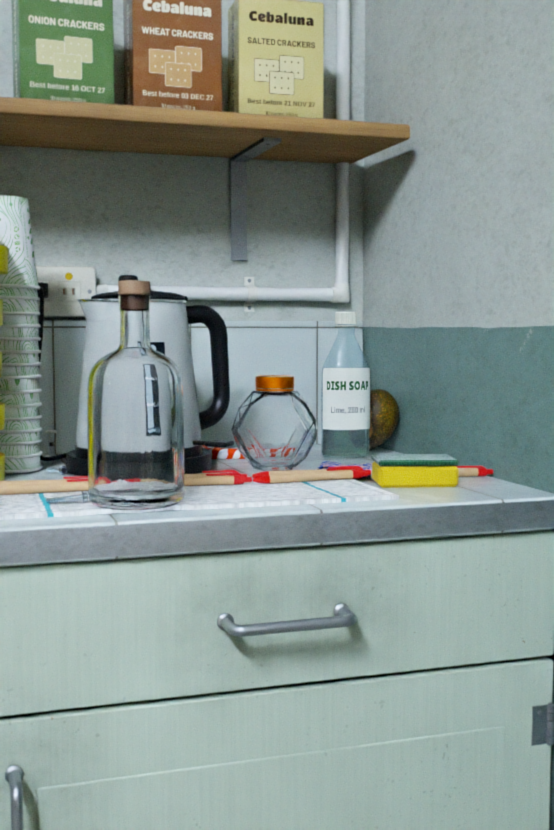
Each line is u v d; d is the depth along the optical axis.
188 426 1.225
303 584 0.992
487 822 1.076
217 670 0.973
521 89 1.135
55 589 0.919
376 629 1.021
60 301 1.417
